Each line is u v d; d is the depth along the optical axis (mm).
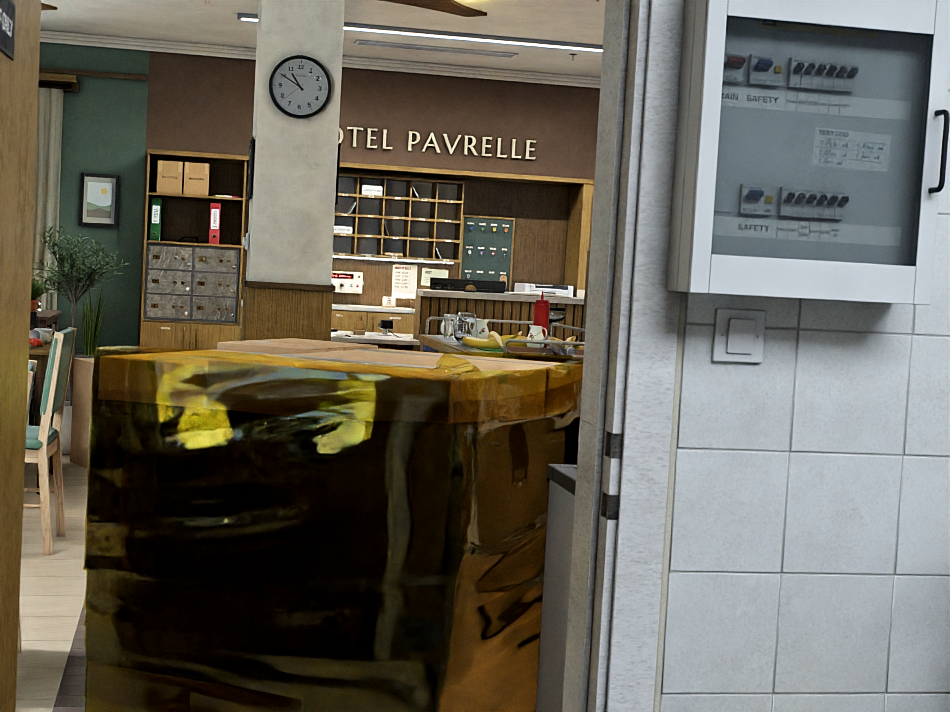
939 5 2246
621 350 2316
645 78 2287
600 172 2457
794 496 2388
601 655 2347
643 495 2328
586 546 2401
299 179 7045
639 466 2323
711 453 2355
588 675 2395
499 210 12117
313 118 7037
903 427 2417
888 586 2433
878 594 2431
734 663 2389
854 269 2251
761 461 2373
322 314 7104
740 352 2337
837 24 2216
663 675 2366
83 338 11554
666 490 2335
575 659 2481
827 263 2241
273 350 3859
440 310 9710
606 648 2348
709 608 2373
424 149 11933
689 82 2244
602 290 2373
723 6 2178
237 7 9701
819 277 2240
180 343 11265
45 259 11251
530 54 11084
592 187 11819
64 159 11426
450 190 12020
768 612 2394
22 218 1997
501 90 12067
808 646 2413
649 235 2298
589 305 2489
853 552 2416
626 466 2319
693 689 2378
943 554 2449
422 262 12022
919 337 2411
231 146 11670
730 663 2388
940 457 2437
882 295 2263
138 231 11576
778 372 2367
